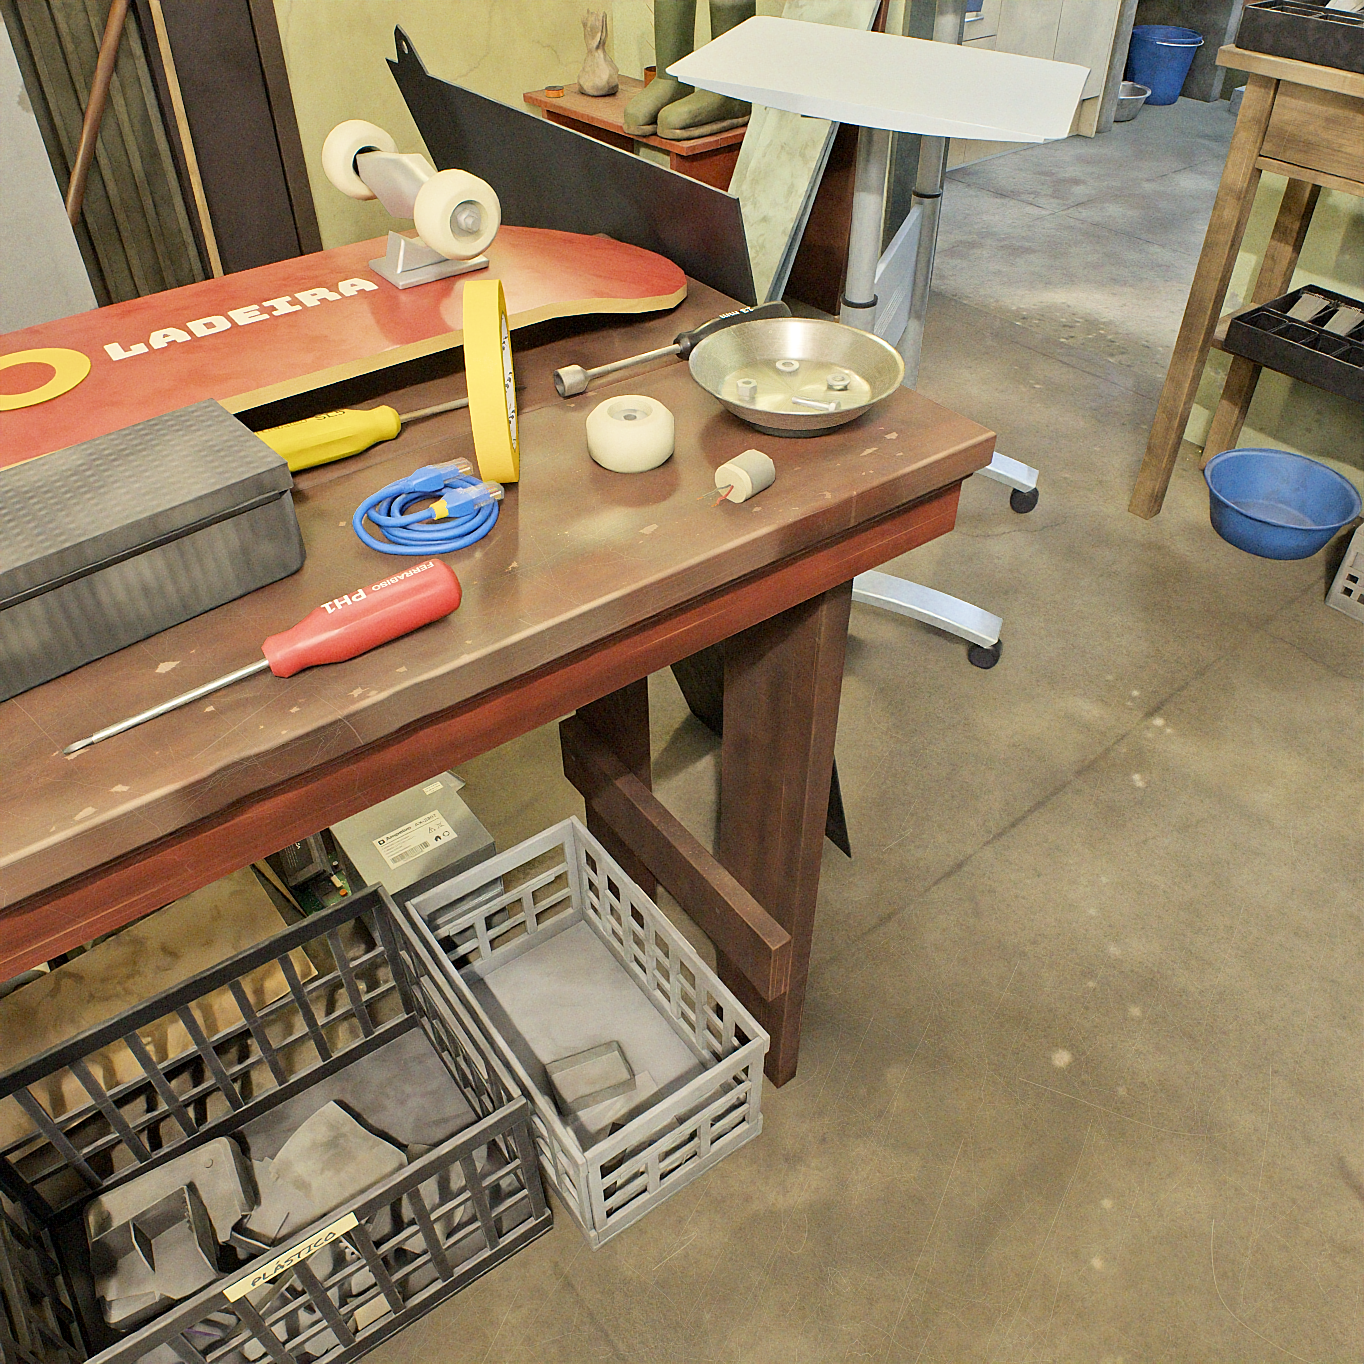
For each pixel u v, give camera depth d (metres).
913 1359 1.033
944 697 1.738
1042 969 1.361
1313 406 2.100
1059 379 2.559
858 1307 1.069
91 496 0.545
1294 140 1.617
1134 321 2.807
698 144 2.684
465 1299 1.078
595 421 0.671
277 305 0.760
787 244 2.585
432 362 0.804
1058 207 3.471
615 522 0.642
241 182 2.689
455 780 1.556
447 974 1.146
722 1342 1.047
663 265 0.900
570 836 1.302
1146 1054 1.270
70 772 0.494
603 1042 1.283
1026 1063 1.265
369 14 2.736
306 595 0.592
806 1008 1.325
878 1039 1.292
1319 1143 1.183
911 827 1.538
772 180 2.600
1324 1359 1.019
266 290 0.784
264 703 0.528
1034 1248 1.108
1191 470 2.250
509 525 0.641
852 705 1.726
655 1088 1.235
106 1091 1.104
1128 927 1.405
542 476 0.681
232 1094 1.169
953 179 3.683
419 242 0.793
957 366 2.611
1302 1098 1.223
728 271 0.875
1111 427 2.386
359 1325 1.036
